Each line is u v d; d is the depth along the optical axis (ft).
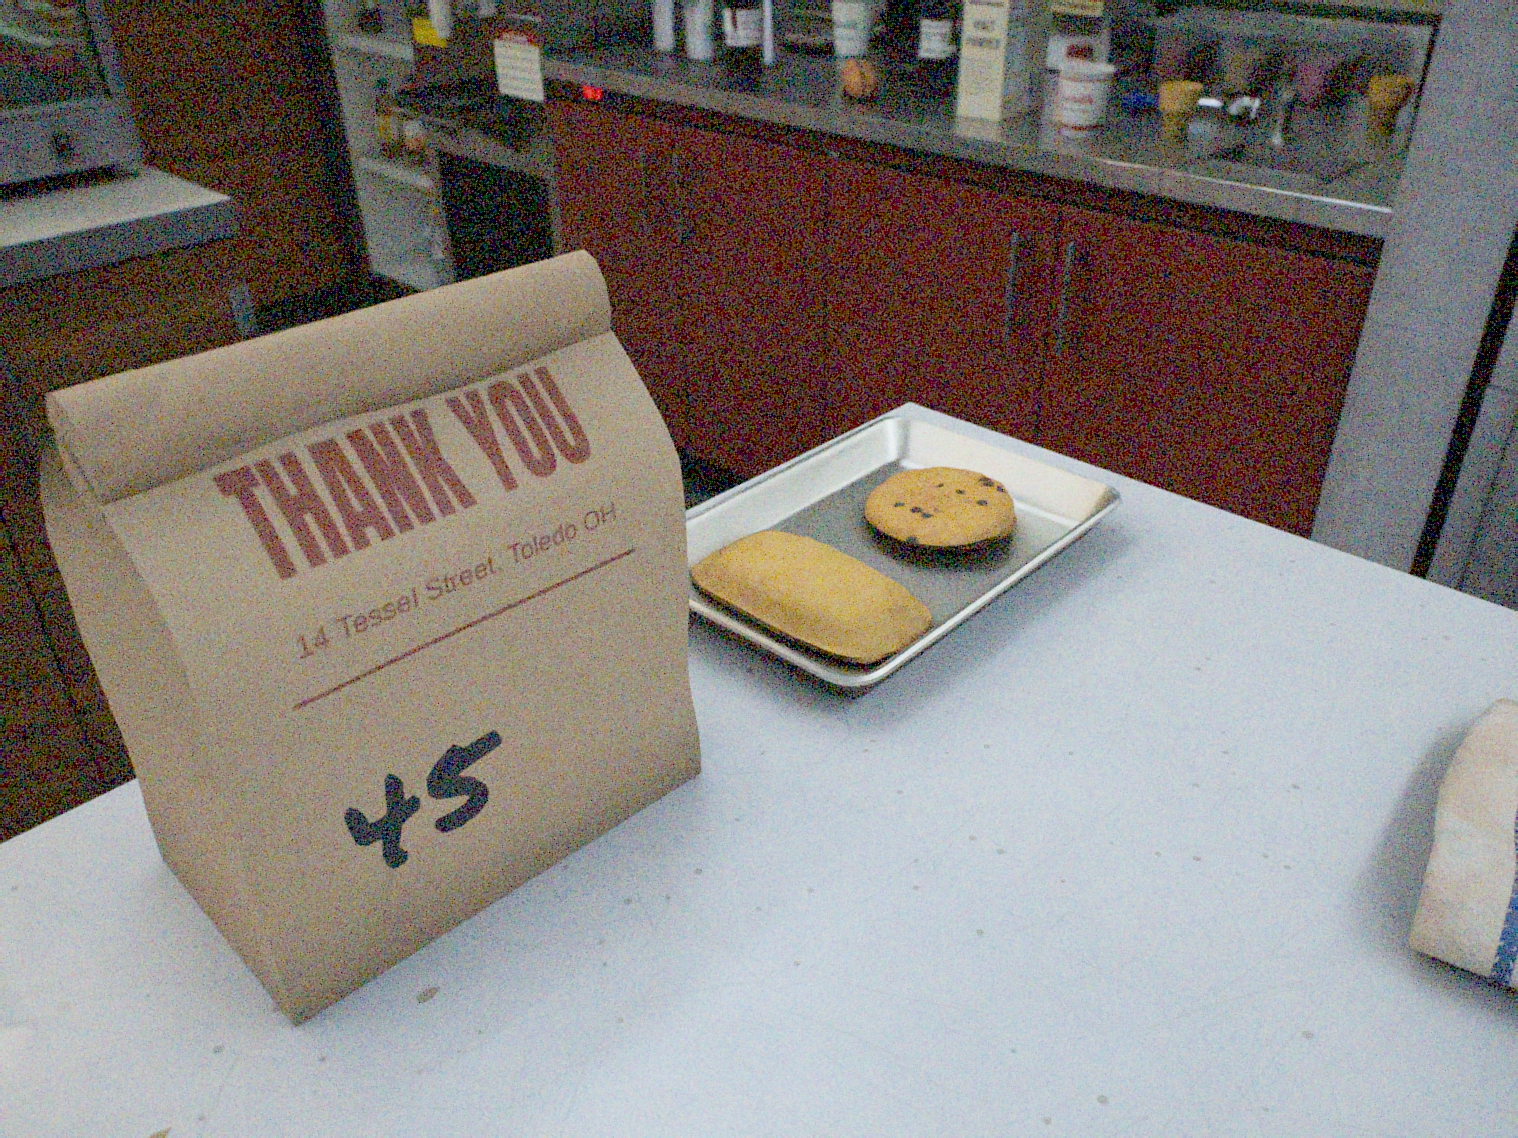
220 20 10.576
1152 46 7.712
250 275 11.536
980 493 2.235
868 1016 1.366
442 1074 1.310
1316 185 5.259
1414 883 1.525
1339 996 1.383
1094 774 1.701
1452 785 1.566
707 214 7.687
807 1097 1.281
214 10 10.515
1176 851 1.575
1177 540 2.237
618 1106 1.275
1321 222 5.129
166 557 1.130
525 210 9.269
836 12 7.520
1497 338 4.997
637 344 8.683
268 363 1.194
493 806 1.457
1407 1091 1.282
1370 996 1.383
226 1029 1.362
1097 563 2.172
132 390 1.118
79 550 1.315
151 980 1.420
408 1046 1.340
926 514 2.193
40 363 4.532
